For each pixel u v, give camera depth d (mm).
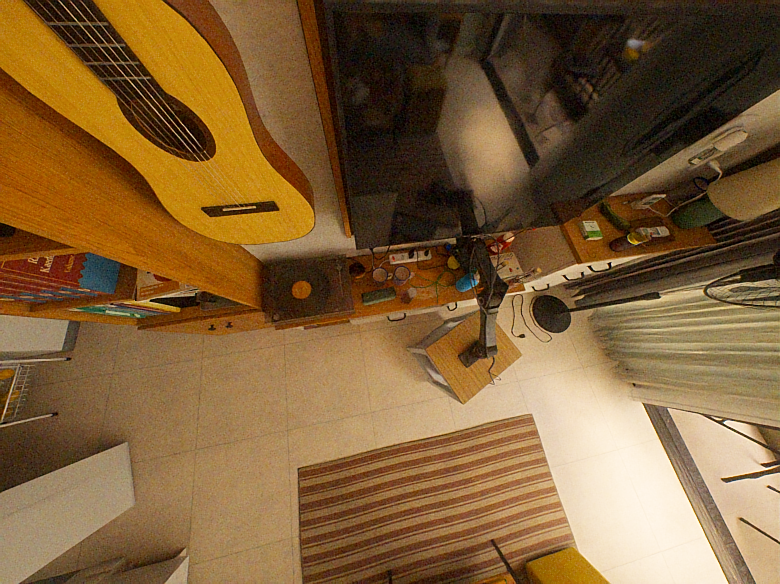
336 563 1136
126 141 318
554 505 1282
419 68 270
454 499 1257
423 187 488
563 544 1228
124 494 1106
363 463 1280
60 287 555
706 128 459
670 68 323
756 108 627
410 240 741
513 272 1109
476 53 265
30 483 857
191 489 1194
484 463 1323
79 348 1368
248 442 1278
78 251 387
